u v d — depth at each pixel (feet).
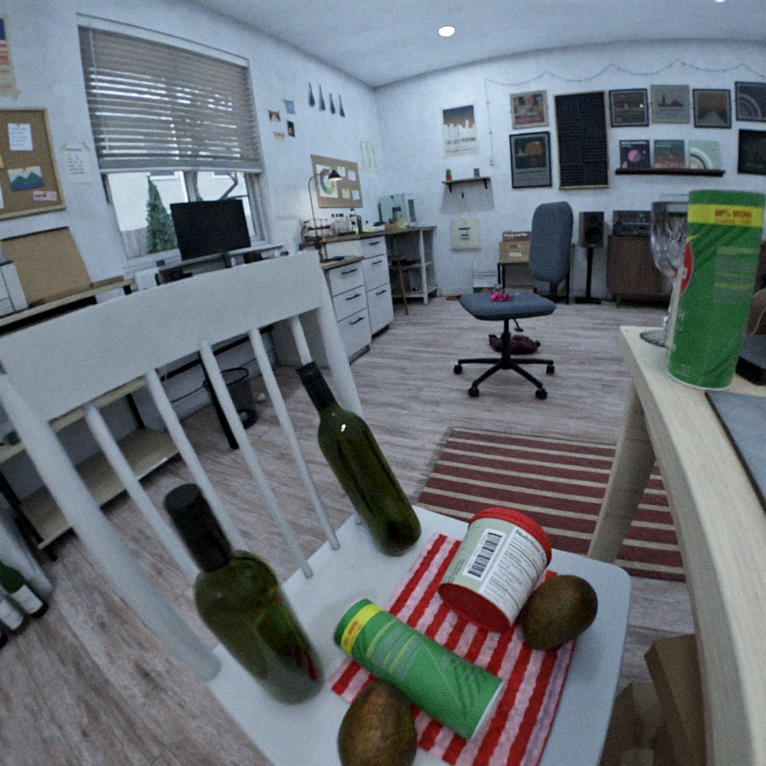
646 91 7.803
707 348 0.805
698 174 8.167
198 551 0.705
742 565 0.380
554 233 5.073
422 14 6.886
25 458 4.107
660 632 2.033
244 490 4.471
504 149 10.835
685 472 0.596
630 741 1.072
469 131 11.053
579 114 9.089
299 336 1.512
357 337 8.360
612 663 0.952
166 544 1.037
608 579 1.266
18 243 3.669
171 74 5.346
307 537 3.624
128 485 0.954
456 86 10.463
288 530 1.440
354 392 1.723
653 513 3.084
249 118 7.410
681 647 1.002
